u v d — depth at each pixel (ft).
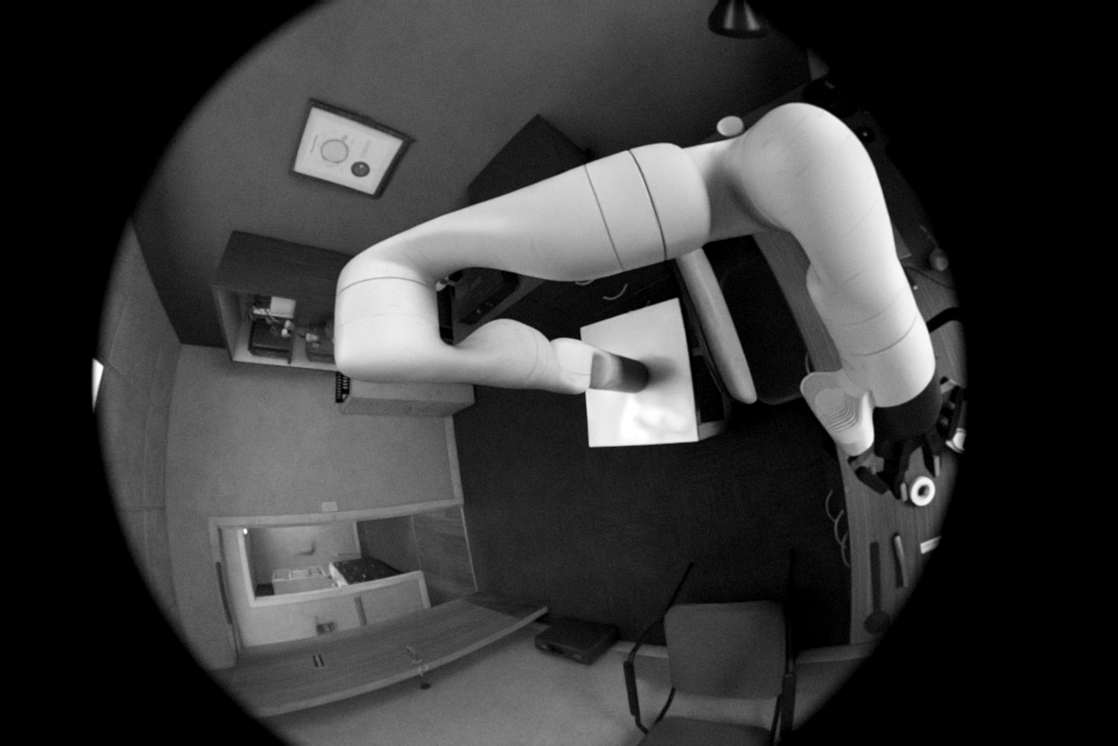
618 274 3.694
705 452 4.238
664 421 2.430
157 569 2.413
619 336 2.810
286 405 6.114
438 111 2.415
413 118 2.417
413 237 0.647
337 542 17.667
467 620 5.786
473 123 2.655
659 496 4.699
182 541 3.336
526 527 6.838
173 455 3.752
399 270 0.707
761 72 1.879
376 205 3.424
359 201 3.268
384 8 1.221
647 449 4.963
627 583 4.850
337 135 2.270
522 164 2.649
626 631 4.654
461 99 2.338
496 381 1.191
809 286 0.479
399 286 0.701
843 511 1.739
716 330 1.387
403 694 3.467
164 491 3.362
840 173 0.247
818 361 1.600
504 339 1.139
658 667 3.538
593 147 3.186
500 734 2.574
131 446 2.327
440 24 1.510
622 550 5.040
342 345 0.661
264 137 1.909
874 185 0.242
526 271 0.609
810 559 2.790
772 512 3.370
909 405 0.363
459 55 1.856
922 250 0.936
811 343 1.641
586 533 5.649
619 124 2.855
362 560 14.458
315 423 6.536
